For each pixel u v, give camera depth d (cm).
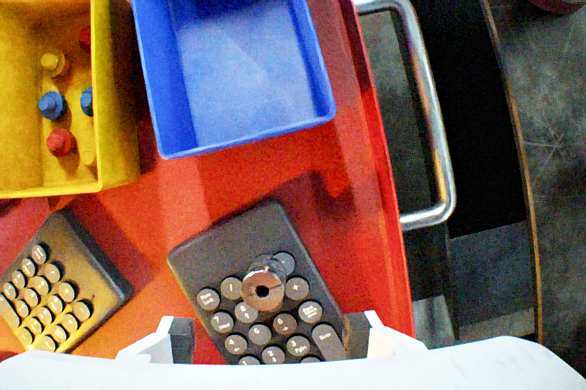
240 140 19.5
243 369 11.2
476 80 68.3
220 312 23.5
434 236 37.3
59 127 27.9
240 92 25.5
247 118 25.3
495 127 67.2
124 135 24.5
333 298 23.2
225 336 23.8
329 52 25.1
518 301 76.9
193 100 26.1
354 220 24.2
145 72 20.7
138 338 26.4
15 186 24.8
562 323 20.2
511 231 78.6
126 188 27.1
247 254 23.6
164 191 26.6
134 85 27.5
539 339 20.6
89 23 28.0
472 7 69.1
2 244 29.1
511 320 106.6
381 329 14.5
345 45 24.9
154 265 26.4
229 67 25.8
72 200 27.9
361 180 24.3
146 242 26.6
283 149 25.3
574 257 20.4
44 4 25.5
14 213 29.0
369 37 39.7
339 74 24.9
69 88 28.0
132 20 27.9
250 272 20.4
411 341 13.2
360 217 24.2
